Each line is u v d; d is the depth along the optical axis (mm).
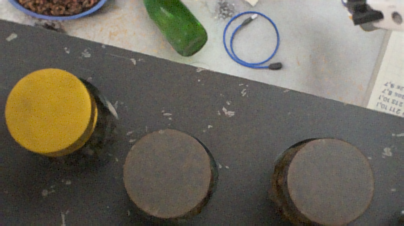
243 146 466
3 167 461
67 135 359
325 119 471
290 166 356
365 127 470
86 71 479
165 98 474
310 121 470
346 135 468
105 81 477
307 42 1032
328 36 1035
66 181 459
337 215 349
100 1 1016
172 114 471
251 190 458
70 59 481
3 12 1041
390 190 459
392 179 460
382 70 1017
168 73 479
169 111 472
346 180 354
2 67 479
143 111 471
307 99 475
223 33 1031
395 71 1016
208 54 1026
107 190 457
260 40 1032
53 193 456
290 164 356
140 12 1042
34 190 457
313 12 1045
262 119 471
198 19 1040
